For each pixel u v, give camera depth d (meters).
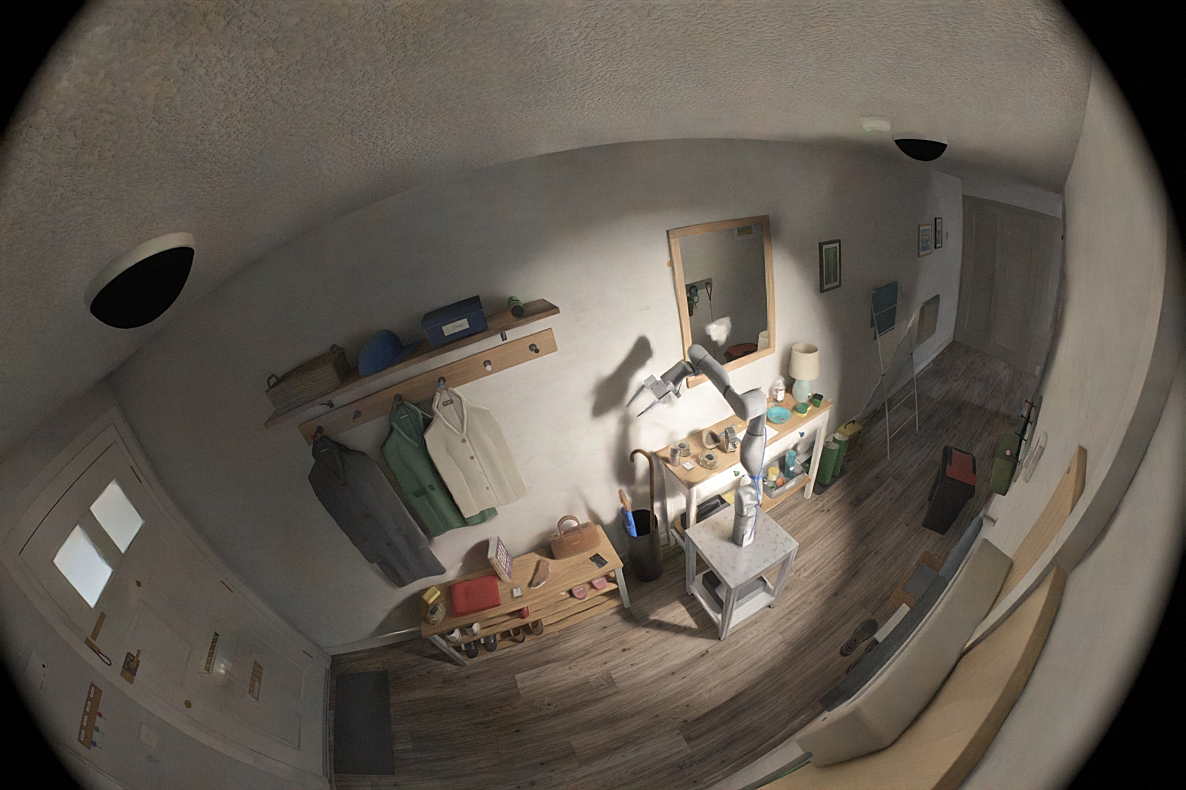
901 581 1.268
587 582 1.651
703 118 0.894
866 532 1.767
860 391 2.482
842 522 1.911
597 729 1.288
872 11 0.149
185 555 0.998
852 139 1.134
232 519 1.236
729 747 1.037
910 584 1.245
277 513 1.321
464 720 1.398
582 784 1.030
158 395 0.896
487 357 1.379
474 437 1.408
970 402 2.226
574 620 1.822
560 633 1.840
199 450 1.066
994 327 2.459
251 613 1.292
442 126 0.554
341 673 1.655
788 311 1.827
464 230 1.178
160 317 0.688
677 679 1.439
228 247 0.598
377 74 0.273
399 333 1.246
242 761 0.553
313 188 0.579
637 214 1.350
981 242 2.259
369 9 0.150
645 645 1.662
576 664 1.645
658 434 1.845
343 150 0.464
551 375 1.520
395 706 1.468
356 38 0.185
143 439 0.903
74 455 0.440
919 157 0.797
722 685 1.337
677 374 1.376
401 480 1.415
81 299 0.186
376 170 0.675
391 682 1.618
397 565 1.556
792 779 0.261
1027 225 1.469
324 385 1.029
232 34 0.083
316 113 0.292
